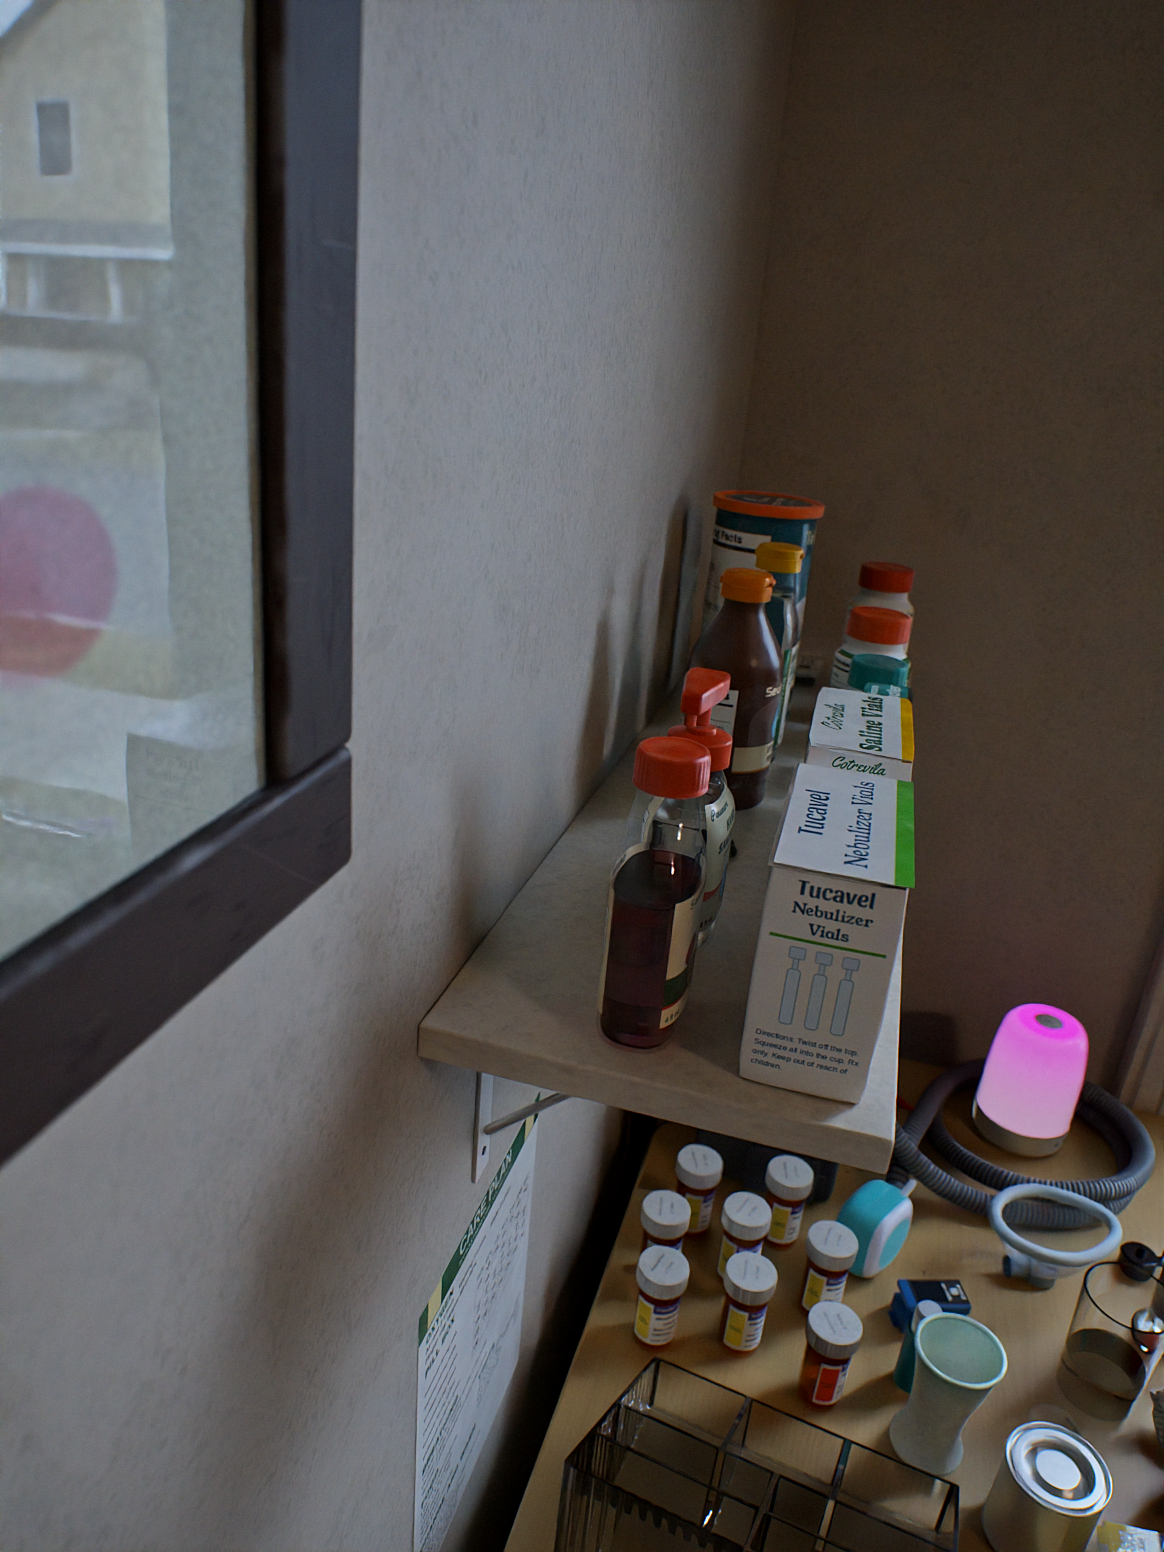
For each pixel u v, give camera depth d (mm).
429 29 351
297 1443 460
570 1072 498
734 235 941
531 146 456
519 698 580
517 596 546
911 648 1228
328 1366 480
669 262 729
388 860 447
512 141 435
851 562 1216
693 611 1082
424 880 491
